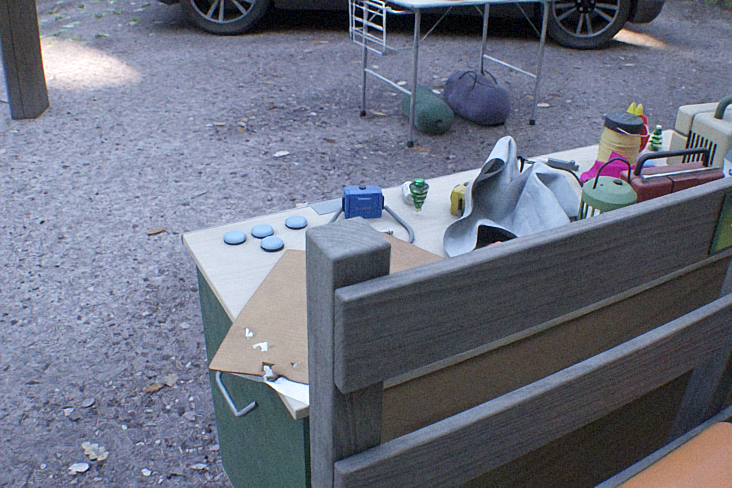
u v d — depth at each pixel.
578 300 0.765
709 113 1.345
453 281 0.648
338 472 0.710
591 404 0.896
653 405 1.333
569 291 0.748
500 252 0.668
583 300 0.770
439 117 3.461
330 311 0.625
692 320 0.947
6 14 3.350
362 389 0.688
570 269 0.731
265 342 0.923
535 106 3.661
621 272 0.785
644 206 0.765
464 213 1.216
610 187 1.050
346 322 0.605
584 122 3.787
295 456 0.914
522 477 1.191
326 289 0.621
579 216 1.090
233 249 1.143
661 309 1.164
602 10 5.290
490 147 3.406
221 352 0.919
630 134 1.368
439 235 1.202
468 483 1.108
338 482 0.718
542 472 1.221
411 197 1.245
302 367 0.884
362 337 0.622
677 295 1.172
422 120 3.468
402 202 1.307
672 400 1.372
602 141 1.430
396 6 5.154
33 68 3.577
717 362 1.157
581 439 1.236
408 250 1.137
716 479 0.855
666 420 1.406
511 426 0.818
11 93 3.571
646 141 1.507
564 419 0.877
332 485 0.741
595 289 0.773
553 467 1.233
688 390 1.230
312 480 0.801
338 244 0.613
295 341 0.928
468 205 1.199
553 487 1.275
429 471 0.777
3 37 3.410
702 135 1.333
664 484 0.854
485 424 0.788
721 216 0.844
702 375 1.194
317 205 1.284
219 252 1.133
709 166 1.203
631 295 1.082
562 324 1.025
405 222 1.223
